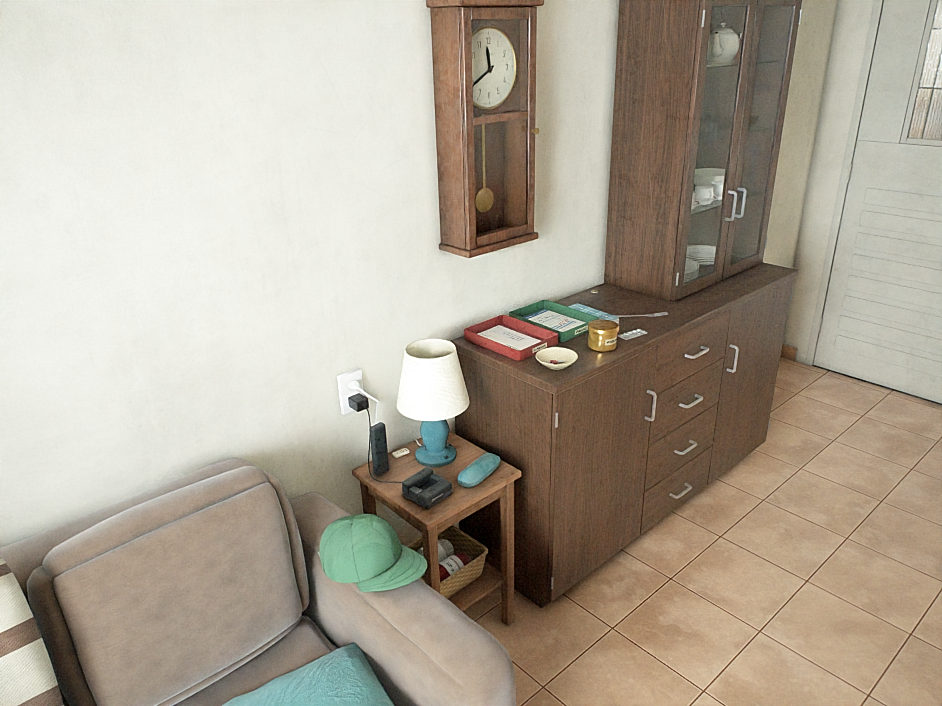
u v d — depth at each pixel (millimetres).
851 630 2195
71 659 1330
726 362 2568
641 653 2136
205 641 1465
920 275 3354
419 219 2002
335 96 1718
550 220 2377
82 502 1595
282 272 1761
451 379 1937
